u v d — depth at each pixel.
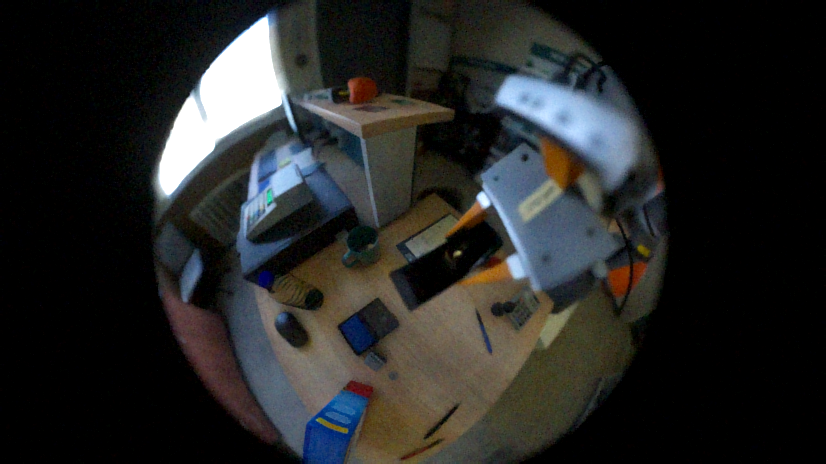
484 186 0.162
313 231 0.360
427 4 0.540
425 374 0.267
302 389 0.205
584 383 0.456
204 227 0.670
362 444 0.137
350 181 0.620
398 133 0.285
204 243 0.780
